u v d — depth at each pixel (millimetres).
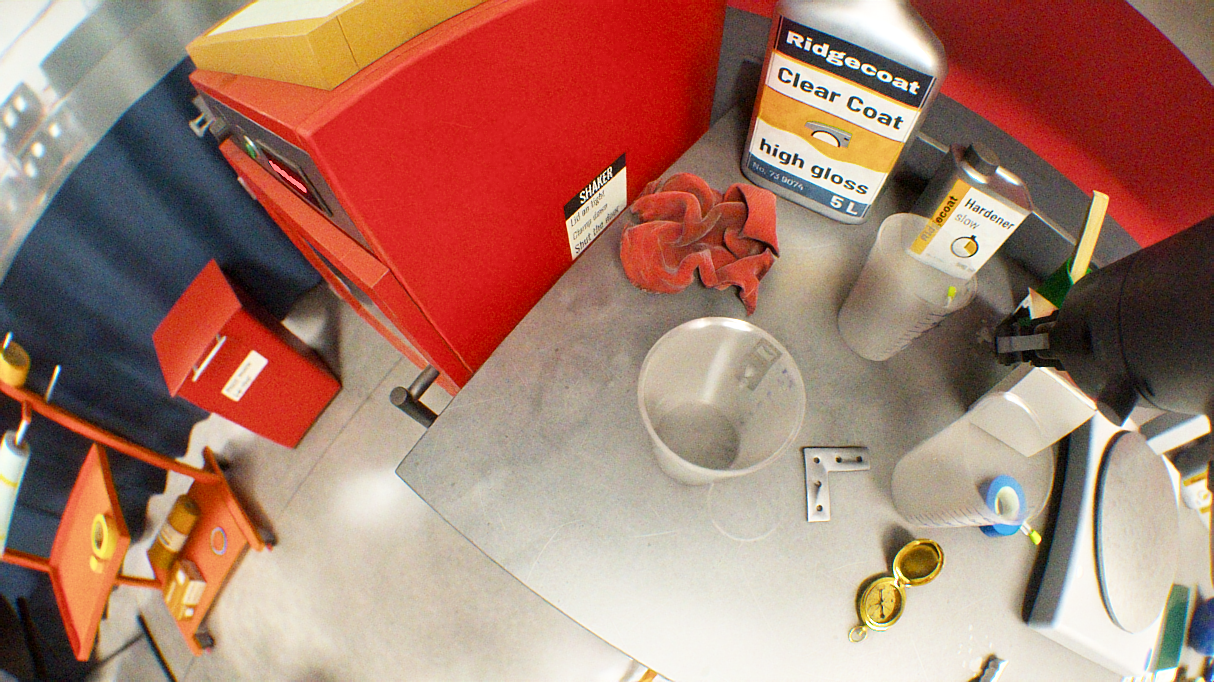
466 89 238
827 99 328
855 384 359
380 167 219
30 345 386
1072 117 268
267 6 251
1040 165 341
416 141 231
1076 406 246
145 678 669
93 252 530
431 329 353
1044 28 223
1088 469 261
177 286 869
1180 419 203
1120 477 238
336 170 194
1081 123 264
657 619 277
